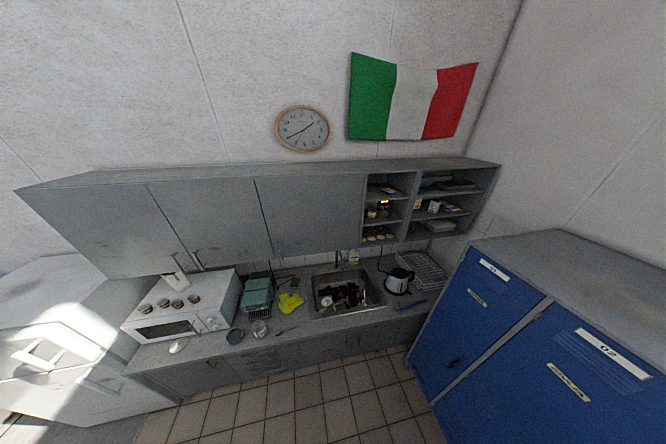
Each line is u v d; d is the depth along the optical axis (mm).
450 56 999
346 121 1075
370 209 1184
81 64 755
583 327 500
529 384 649
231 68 852
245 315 1250
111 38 733
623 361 440
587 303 529
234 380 1358
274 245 1054
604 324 474
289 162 1132
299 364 1434
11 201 964
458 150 1331
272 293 1335
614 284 591
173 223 862
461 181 1285
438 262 1634
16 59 715
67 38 712
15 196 955
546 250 749
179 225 873
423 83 1011
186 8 730
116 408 1188
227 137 999
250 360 1188
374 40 899
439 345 1102
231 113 945
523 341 650
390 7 845
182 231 893
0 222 1006
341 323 1198
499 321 725
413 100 1057
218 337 1122
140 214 809
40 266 1073
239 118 963
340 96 999
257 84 902
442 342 1072
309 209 968
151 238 881
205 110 917
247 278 1549
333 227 1068
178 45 779
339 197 965
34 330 743
